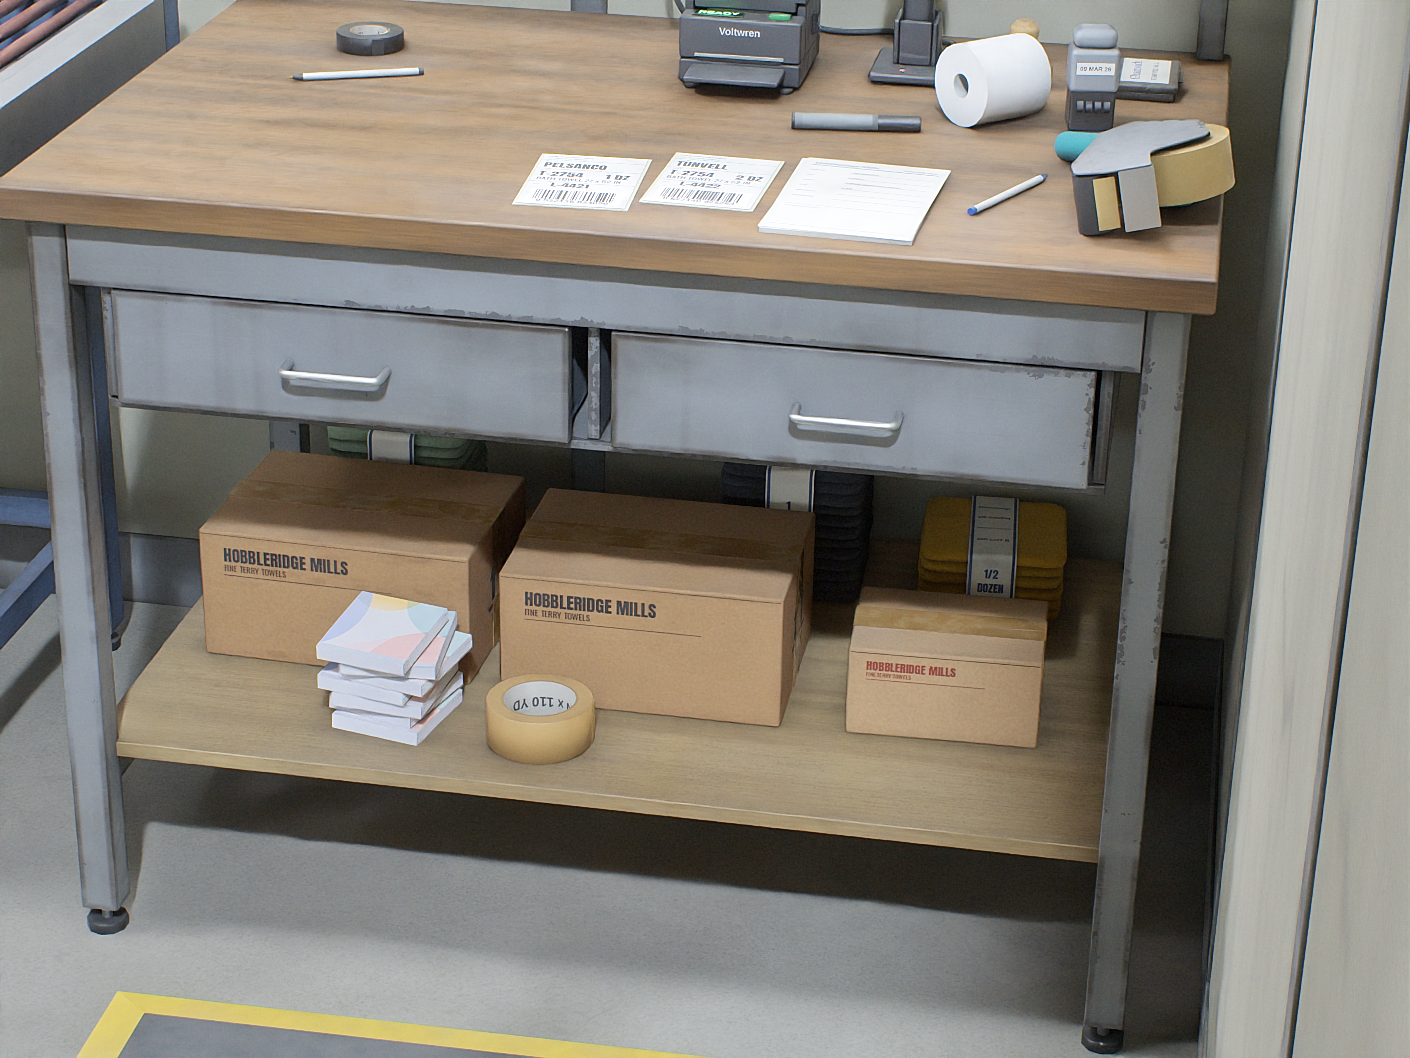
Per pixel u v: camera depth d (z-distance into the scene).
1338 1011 1.179
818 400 2.681
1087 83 2.907
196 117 2.915
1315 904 1.384
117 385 2.809
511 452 3.619
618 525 3.162
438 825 3.300
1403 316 1.181
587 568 3.062
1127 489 3.491
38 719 3.509
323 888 3.172
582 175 2.762
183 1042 2.888
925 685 3.022
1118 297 2.554
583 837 3.282
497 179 2.751
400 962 3.043
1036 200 2.725
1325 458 1.664
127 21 3.182
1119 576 3.423
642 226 2.634
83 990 2.984
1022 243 2.612
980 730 3.035
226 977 3.011
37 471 3.754
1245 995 2.046
